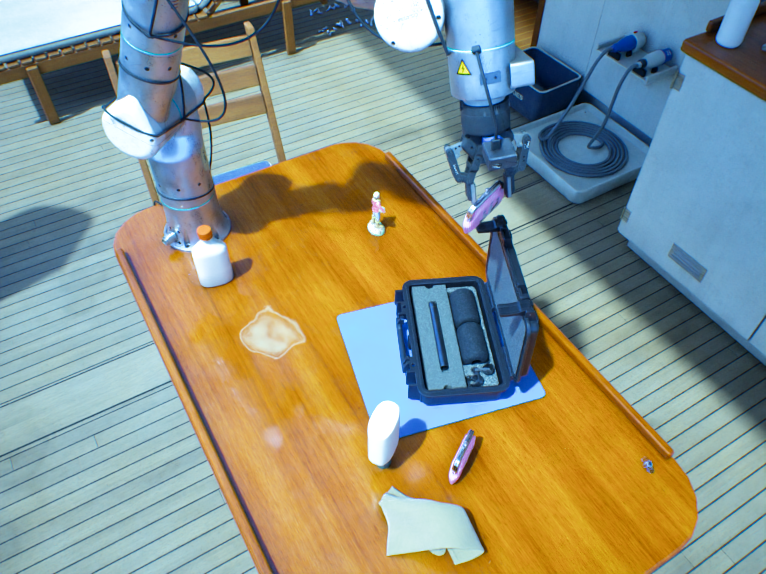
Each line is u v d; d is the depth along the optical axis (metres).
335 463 1.229
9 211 2.724
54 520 1.889
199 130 1.407
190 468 2.000
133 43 1.116
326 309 1.469
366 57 3.565
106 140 3.047
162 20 1.078
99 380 2.196
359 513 1.167
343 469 1.221
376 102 3.288
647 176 2.319
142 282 1.511
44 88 2.988
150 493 1.947
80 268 2.524
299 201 1.702
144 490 1.952
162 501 1.931
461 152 3.038
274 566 1.105
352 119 3.190
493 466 1.231
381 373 1.357
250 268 1.546
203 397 1.316
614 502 1.189
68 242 2.614
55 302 2.413
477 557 1.121
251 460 1.230
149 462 2.010
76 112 3.185
